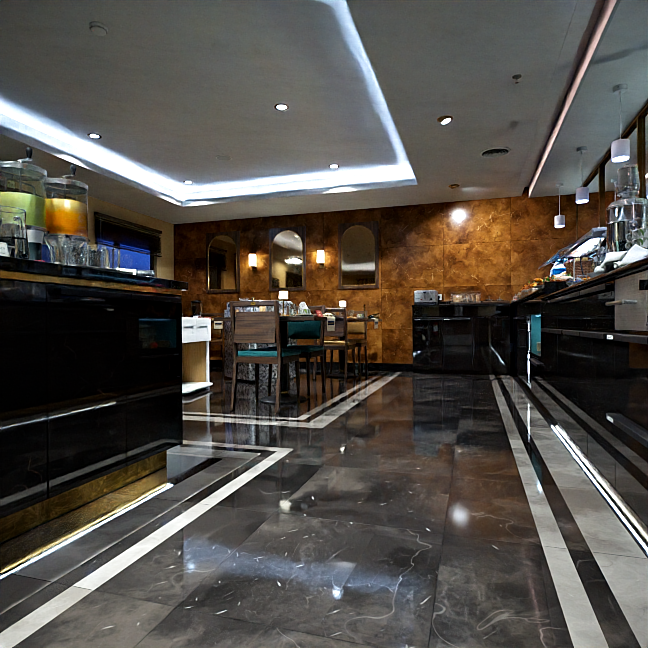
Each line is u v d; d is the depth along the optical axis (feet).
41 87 12.842
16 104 13.818
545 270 20.944
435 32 9.244
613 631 3.454
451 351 20.820
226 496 6.218
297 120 15.026
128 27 10.279
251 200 21.680
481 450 8.381
